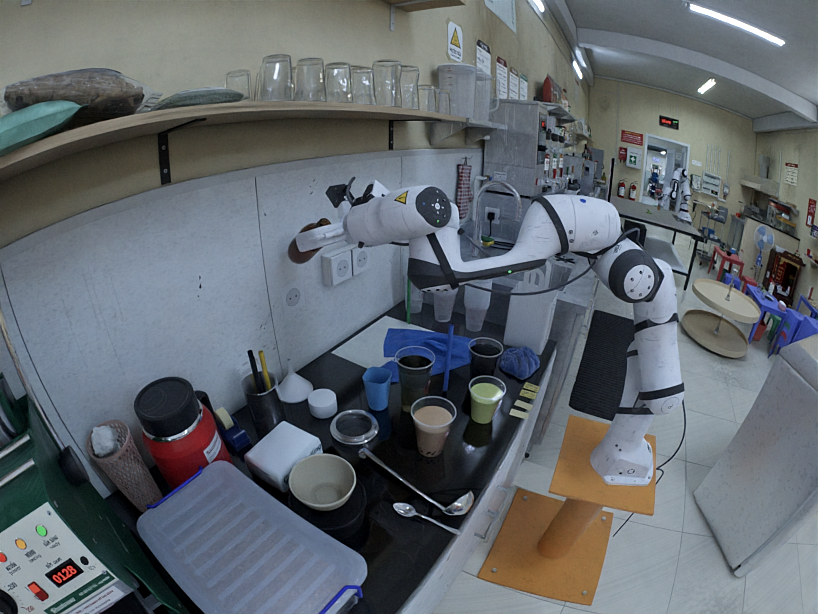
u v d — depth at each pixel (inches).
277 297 35.82
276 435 28.05
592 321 111.20
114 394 21.70
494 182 56.67
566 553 42.24
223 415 29.33
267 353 36.31
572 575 38.20
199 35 19.90
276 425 31.83
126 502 20.88
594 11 111.35
